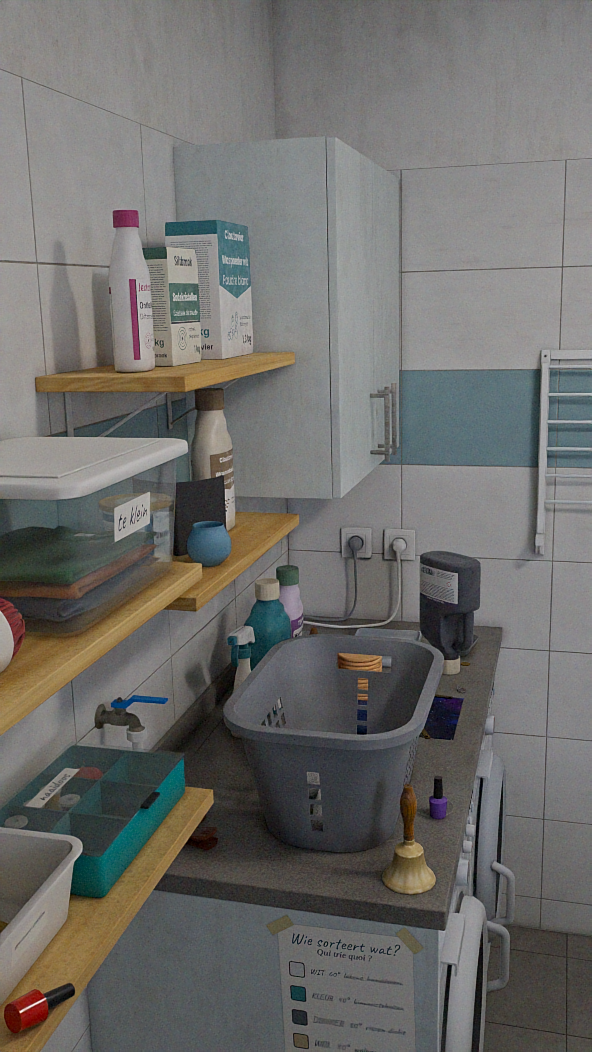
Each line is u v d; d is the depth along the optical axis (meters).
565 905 2.790
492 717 2.354
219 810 1.738
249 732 1.529
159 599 1.206
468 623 2.262
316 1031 1.542
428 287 2.506
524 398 2.506
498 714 2.714
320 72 2.460
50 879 1.052
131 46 1.691
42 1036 0.962
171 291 1.541
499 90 2.362
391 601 2.722
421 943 1.460
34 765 1.455
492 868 2.218
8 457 1.151
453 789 1.790
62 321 1.490
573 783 2.702
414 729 1.514
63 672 0.977
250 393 1.945
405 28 2.385
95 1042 1.667
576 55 2.302
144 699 1.622
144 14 1.737
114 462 1.114
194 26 1.965
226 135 2.167
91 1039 1.670
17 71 1.349
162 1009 1.614
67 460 1.118
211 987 1.578
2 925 1.106
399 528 2.669
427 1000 1.479
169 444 1.243
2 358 1.335
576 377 2.461
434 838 1.630
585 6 2.274
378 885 1.504
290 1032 1.556
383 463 2.640
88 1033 1.658
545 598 2.607
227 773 1.873
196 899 1.547
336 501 2.699
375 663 2.177
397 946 1.470
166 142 1.846
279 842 1.630
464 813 1.707
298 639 1.920
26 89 1.370
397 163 2.460
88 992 1.647
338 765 1.525
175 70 1.880
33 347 1.411
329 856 1.586
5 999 0.996
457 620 2.310
